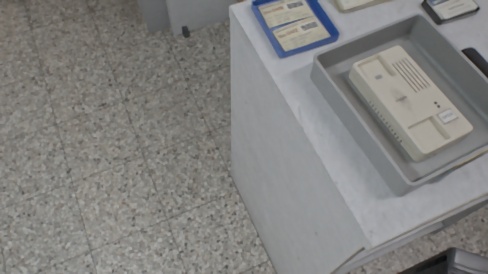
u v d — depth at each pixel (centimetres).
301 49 76.8
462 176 66.2
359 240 64.5
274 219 118.0
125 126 175.2
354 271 147.7
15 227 153.5
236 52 91.7
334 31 79.3
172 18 190.0
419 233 144.9
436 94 69.3
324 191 71.3
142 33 200.6
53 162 166.6
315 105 72.3
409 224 62.2
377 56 73.4
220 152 169.9
